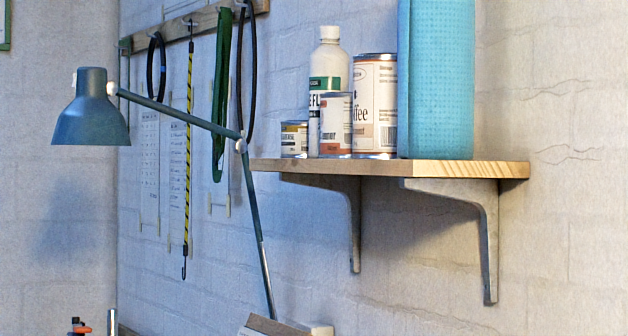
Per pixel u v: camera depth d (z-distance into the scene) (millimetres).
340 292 2315
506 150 1766
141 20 3730
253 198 2531
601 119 1554
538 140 1688
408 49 1724
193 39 3220
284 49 2599
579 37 1600
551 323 1655
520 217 1730
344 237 2299
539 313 1683
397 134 1749
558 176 1642
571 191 1614
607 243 1540
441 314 1944
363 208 2221
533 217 1699
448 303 1923
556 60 1649
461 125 1724
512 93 1752
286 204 2581
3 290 3891
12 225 3900
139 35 3692
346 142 1977
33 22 3918
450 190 1754
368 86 1876
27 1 3911
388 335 2121
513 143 1748
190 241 3221
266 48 2702
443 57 1714
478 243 1838
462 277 1882
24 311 3914
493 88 1801
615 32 1528
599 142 1558
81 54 3970
